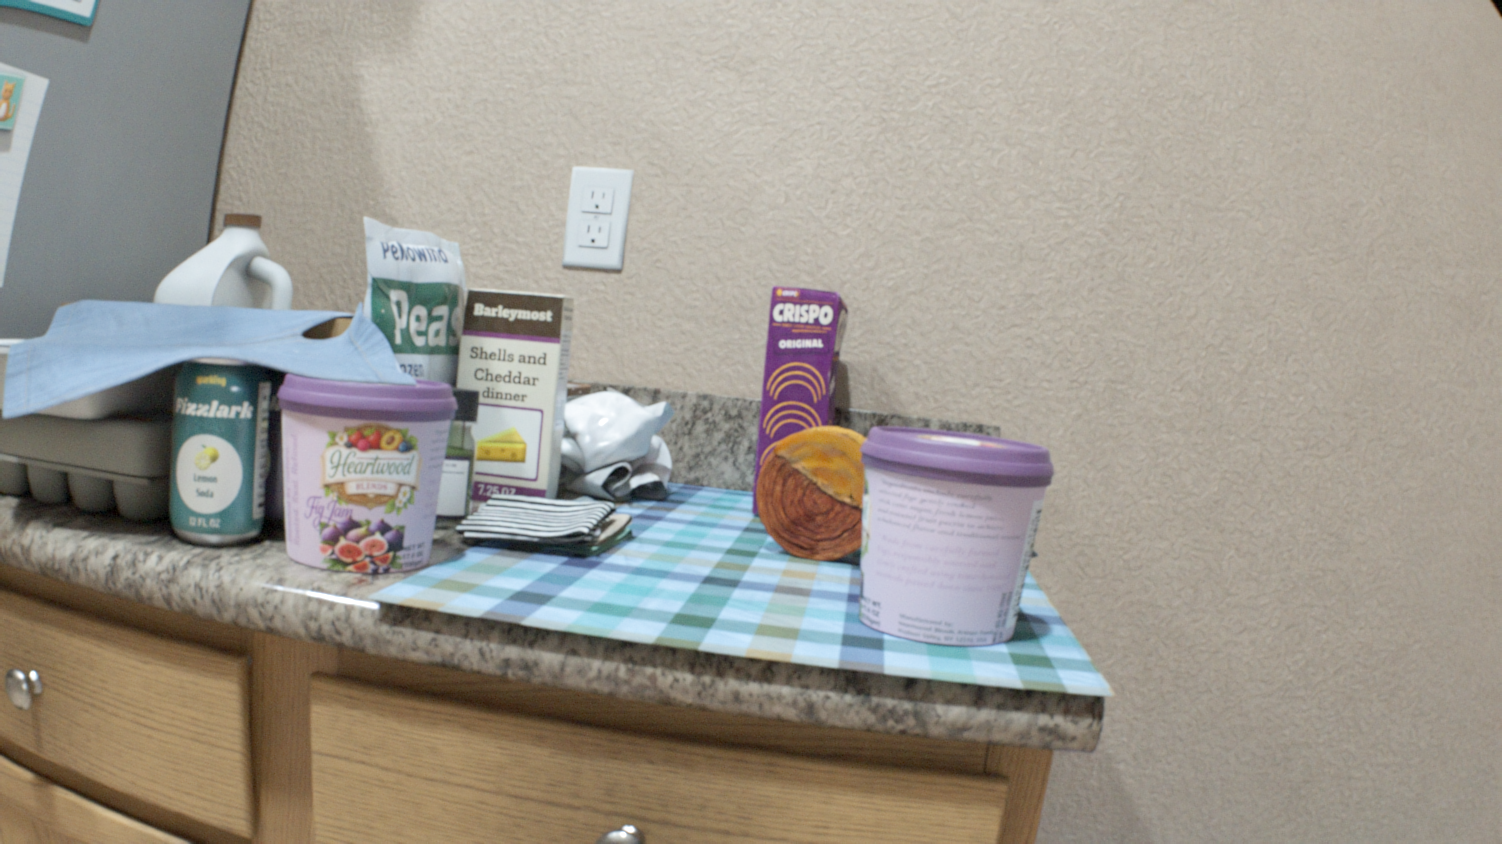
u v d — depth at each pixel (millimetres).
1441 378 1075
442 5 1180
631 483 1003
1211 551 1131
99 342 731
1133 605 1148
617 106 1167
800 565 787
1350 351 1089
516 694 597
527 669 559
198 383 608
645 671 550
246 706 606
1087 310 1126
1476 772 1103
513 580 645
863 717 539
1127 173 1106
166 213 1105
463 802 585
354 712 588
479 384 911
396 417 606
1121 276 1117
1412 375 1080
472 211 1198
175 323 810
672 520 927
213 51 1122
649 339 1187
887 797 554
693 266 1173
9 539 602
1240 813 1152
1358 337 1086
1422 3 1022
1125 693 1157
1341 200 1074
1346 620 1116
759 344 1173
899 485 593
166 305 840
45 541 599
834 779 557
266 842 631
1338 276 1083
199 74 1105
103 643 610
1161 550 1139
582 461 1009
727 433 1163
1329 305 1088
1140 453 1132
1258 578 1127
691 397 1165
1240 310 1103
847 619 636
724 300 1173
